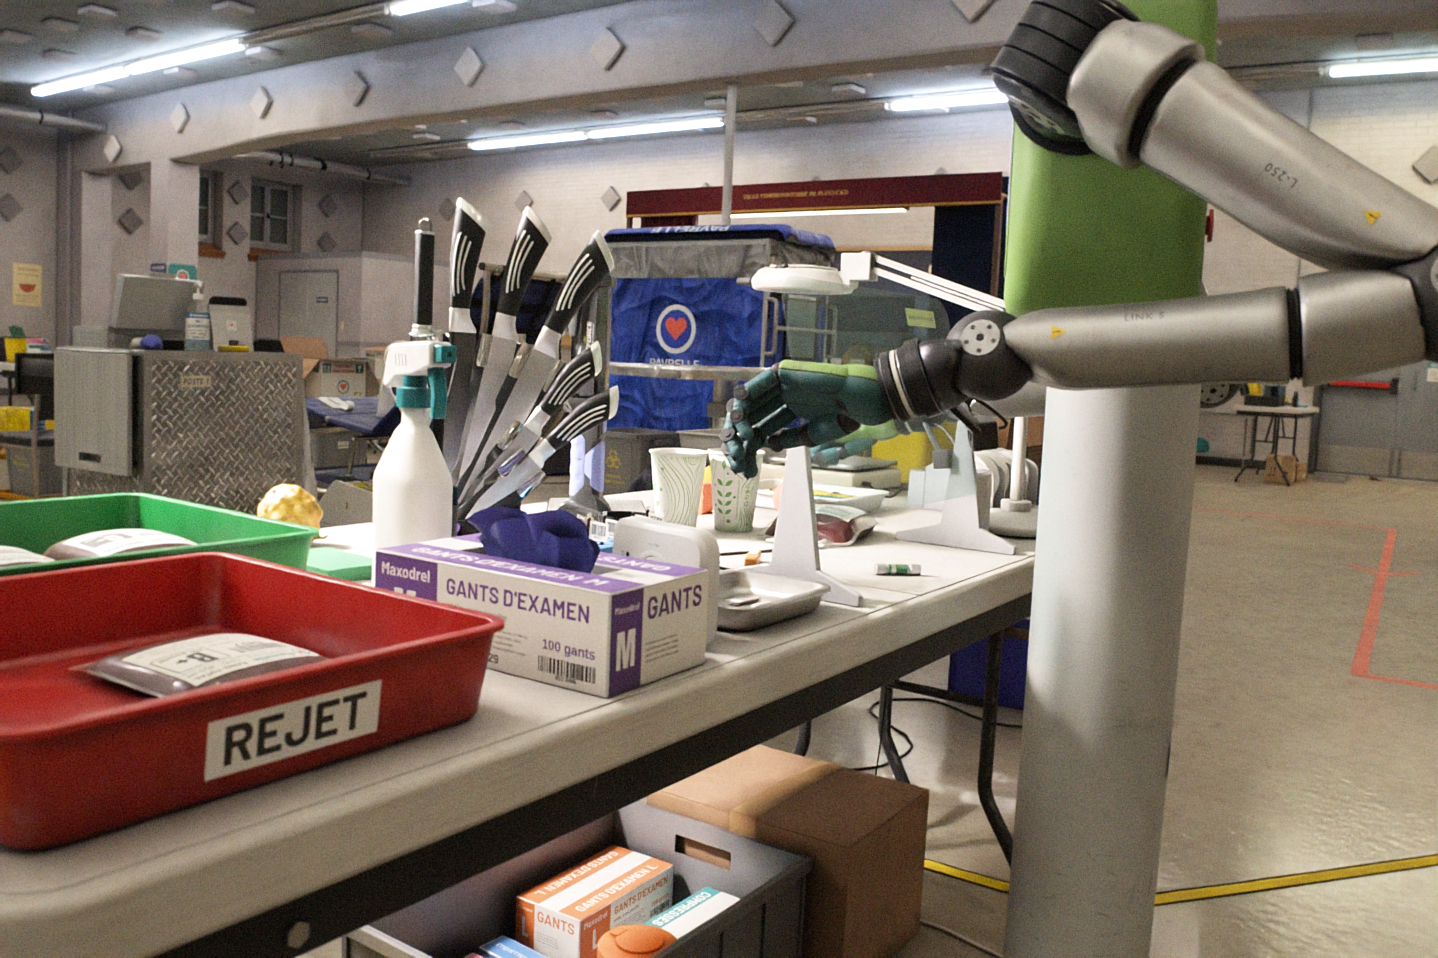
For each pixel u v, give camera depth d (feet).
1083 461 3.651
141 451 10.297
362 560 3.825
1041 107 3.015
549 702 2.577
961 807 8.381
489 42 37.550
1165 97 2.815
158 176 49.363
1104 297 3.484
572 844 6.113
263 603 2.900
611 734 2.548
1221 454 40.698
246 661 2.477
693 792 6.222
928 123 48.096
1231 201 2.787
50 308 54.469
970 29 28.174
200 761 1.881
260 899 1.828
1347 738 10.305
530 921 5.613
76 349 10.551
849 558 4.635
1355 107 38.968
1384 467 39.780
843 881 5.638
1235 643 13.905
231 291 62.384
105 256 54.524
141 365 10.225
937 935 6.459
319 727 2.073
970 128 47.055
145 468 10.311
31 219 53.325
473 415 4.227
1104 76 2.870
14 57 43.172
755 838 5.915
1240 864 7.532
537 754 2.352
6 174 52.183
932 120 47.987
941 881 7.151
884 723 7.915
